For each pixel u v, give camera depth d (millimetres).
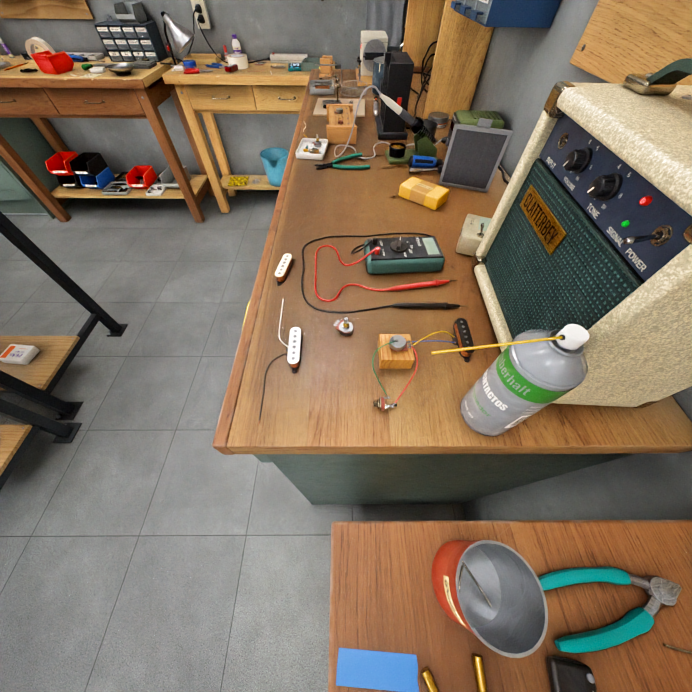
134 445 1222
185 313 1668
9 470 1018
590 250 288
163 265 1920
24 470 1159
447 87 985
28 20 1677
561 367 240
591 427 372
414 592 289
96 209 2324
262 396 392
